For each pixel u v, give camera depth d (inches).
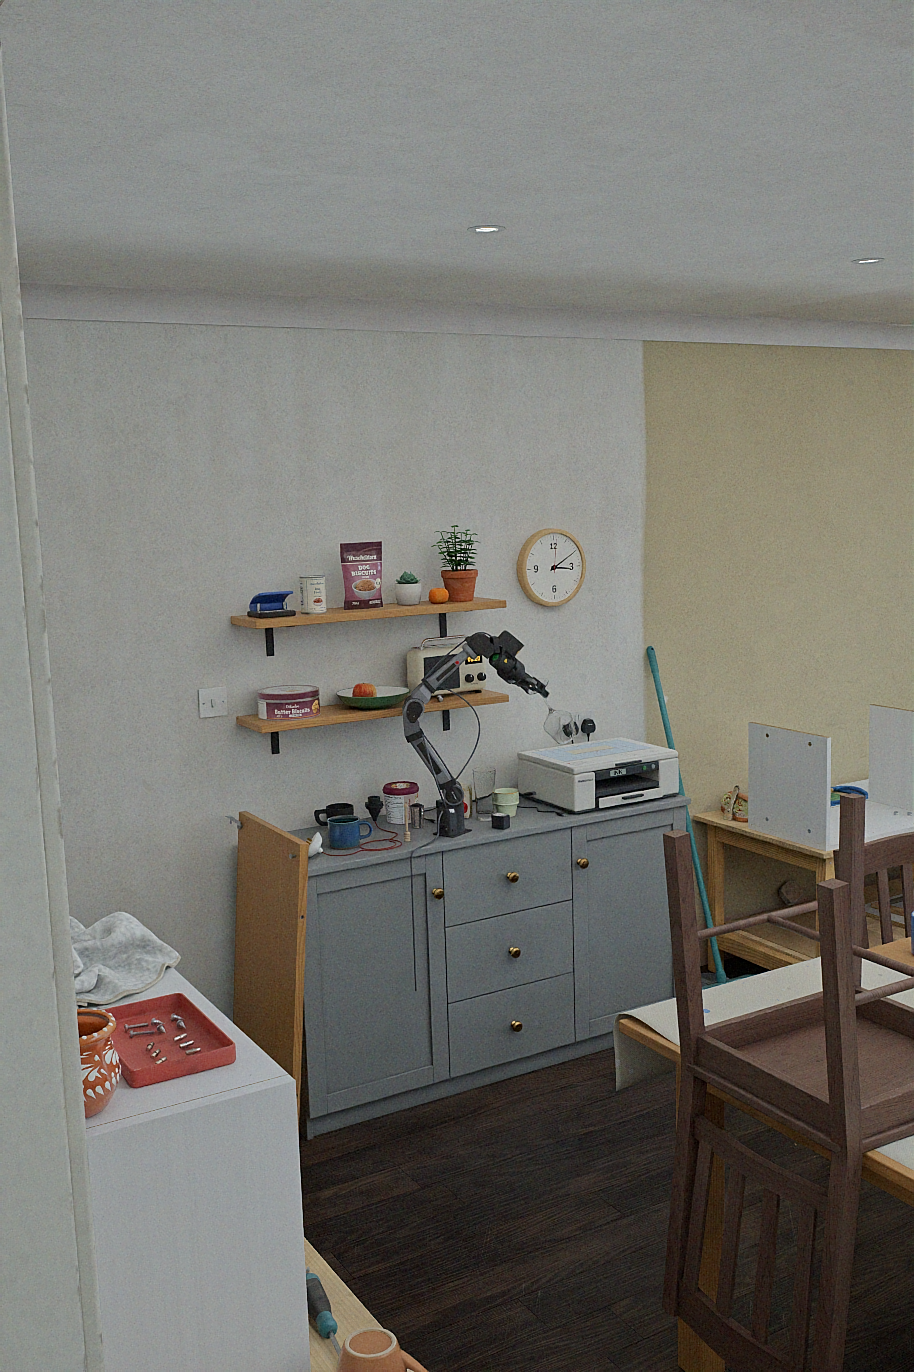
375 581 156.94
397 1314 116.08
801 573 198.23
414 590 159.10
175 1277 54.00
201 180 94.29
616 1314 115.11
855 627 205.36
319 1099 147.05
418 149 87.57
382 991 149.98
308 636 158.37
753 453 190.73
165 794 151.52
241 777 156.04
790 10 63.67
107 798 148.12
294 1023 140.09
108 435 143.60
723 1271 91.76
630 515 180.76
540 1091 157.86
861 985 110.19
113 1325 52.86
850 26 66.21
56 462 141.13
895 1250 123.28
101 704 146.56
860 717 208.21
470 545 168.38
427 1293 118.97
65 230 110.30
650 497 182.15
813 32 66.93
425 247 123.31
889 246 130.73
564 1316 115.06
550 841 159.23
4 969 21.11
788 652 198.72
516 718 175.00
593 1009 166.00
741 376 187.96
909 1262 121.34
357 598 155.99
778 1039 98.17
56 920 21.69
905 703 213.14
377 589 157.39
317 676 159.57
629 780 169.21
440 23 63.94
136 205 101.70
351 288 146.90
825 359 195.78
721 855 191.74
